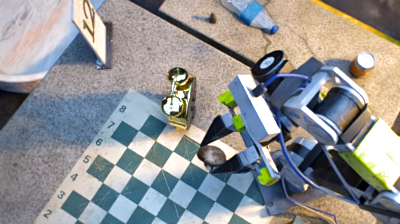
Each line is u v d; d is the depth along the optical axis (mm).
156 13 1908
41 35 1643
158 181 958
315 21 1411
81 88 1024
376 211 648
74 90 1023
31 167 966
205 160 680
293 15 1418
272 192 943
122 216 935
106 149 979
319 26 1406
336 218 936
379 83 1346
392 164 589
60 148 980
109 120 1000
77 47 1057
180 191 952
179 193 950
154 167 967
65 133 991
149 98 1018
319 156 788
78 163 969
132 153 977
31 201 944
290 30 1401
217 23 1407
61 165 968
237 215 936
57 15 1669
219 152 692
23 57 1615
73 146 982
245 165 659
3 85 1522
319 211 925
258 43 1386
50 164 969
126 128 995
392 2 1931
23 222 930
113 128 994
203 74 1037
